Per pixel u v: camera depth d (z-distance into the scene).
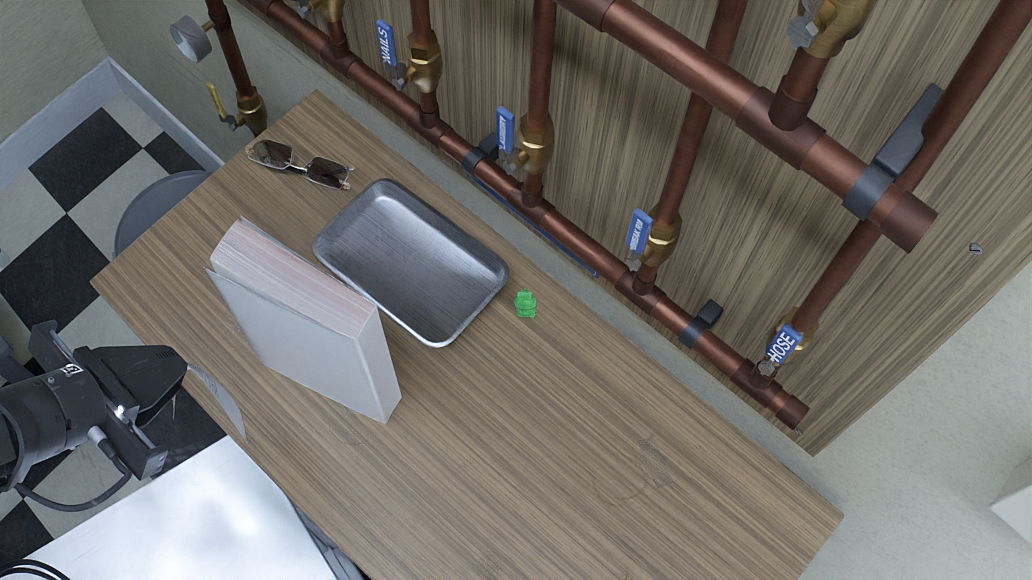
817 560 1.089
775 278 0.702
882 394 0.700
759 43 0.536
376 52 0.934
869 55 0.478
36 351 0.656
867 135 0.522
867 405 0.728
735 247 0.713
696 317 0.791
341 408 0.948
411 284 1.009
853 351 0.690
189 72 1.602
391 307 0.996
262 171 1.076
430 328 0.986
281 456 0.924
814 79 0.406
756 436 0.970
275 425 0.938
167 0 1.397
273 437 0.933
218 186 1.067
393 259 1.022
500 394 0.957
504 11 0.712
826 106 0.531
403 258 1.023
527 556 0.882
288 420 0.941
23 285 1.889
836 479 0.901
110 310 1.865
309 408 0.947
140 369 0.676
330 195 1.062
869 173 0.427
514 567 0.877
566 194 0.857
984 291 0.535
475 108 0.866
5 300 1.872
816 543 0.887
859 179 0.428
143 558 0.942
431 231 1.039
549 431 0.940
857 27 0.364
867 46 0.474
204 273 1.016
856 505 0.908
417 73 0.789
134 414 0.639
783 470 0.922
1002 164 0.457
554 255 1.021
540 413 0.948
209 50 1.094
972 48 0.383
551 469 0.922
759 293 0.734
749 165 0.628
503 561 0.880
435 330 0.985
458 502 0.906
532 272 1.020
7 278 1.896
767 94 0.448
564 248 0.933
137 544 0.949
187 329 0.985
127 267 1.018
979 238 0.508
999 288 0.522
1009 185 0.463
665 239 0.700
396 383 0.910
